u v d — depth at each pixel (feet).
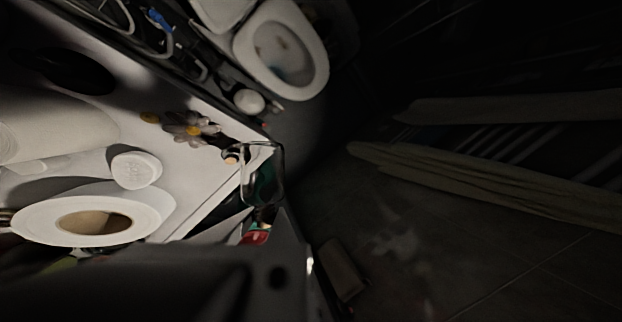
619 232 1.001
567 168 1.401
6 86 0.406
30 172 0.559
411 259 1.707
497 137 1.946
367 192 2.734
